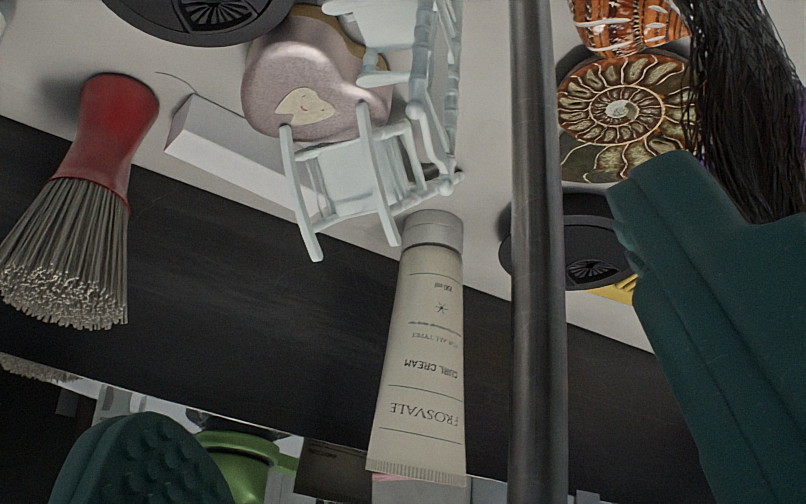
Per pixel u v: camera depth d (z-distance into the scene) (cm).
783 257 5.6
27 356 39.2
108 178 37.1
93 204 35.7
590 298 57.7
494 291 57.9
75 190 35.7
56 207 34.9
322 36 33.5
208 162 41.8
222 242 48.5
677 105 36.3
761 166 13.1
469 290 57.7
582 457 57.0
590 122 38.1
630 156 40.2
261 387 45.9
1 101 42.2
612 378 62.1
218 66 38.8
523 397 16.3
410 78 24.7
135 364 42.4
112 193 36.9
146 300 44.2
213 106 41.2
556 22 34.4
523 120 20.0
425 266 46.8
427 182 44.9
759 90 13.4
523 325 17.2
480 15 34.5
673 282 6.3
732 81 13.3
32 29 36.9
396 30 31.1
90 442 9.4
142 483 9.4
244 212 50.2
